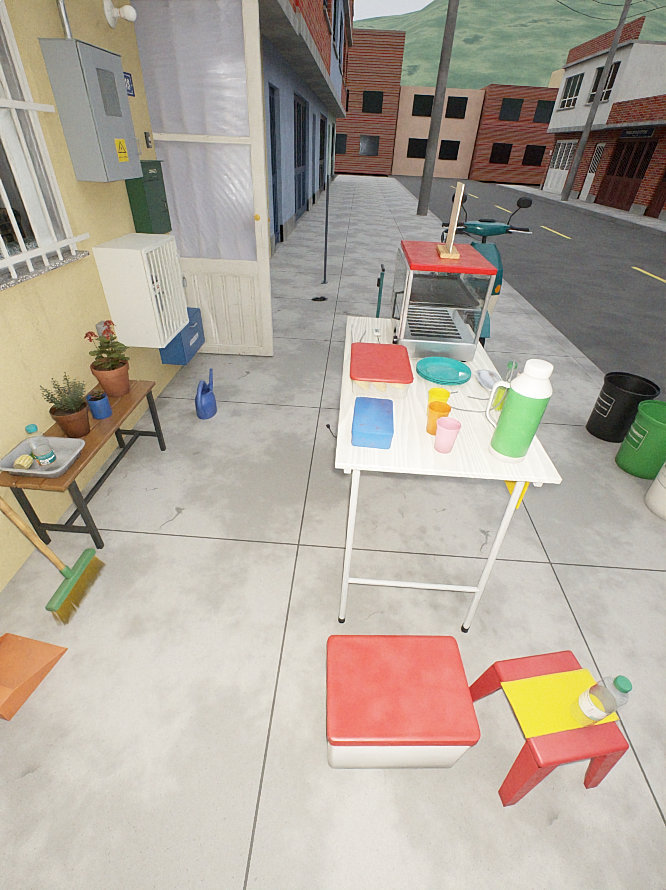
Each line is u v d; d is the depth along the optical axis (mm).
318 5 6508
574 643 1523
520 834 1082
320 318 4236
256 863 1018
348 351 1648
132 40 2201
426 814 1109
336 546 1847
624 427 2537
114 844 1032
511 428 1041
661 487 2046
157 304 2399
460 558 1822
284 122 6690
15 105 1465
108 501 2008
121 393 2002
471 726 1053
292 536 1882
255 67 2324
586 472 2359
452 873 1018
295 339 3757
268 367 3270
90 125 1723
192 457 2313
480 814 1114
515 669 1165
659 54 14737
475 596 1433
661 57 14781
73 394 1660
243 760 1191
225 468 2249
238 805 1108
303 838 1060
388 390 1399
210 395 2601
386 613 1592
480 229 3061
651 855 1056
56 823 1058
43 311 1713
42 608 1542
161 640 1466
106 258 2023
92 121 1715
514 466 1090
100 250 2001
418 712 1075
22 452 1596
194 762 1181
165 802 1105
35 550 1754
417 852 1047
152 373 2735
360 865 1023
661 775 1199
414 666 1172
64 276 1824
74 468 1570
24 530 1372
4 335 1524
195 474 2198
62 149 1748
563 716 1068
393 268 6132
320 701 1328
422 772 1186
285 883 991
